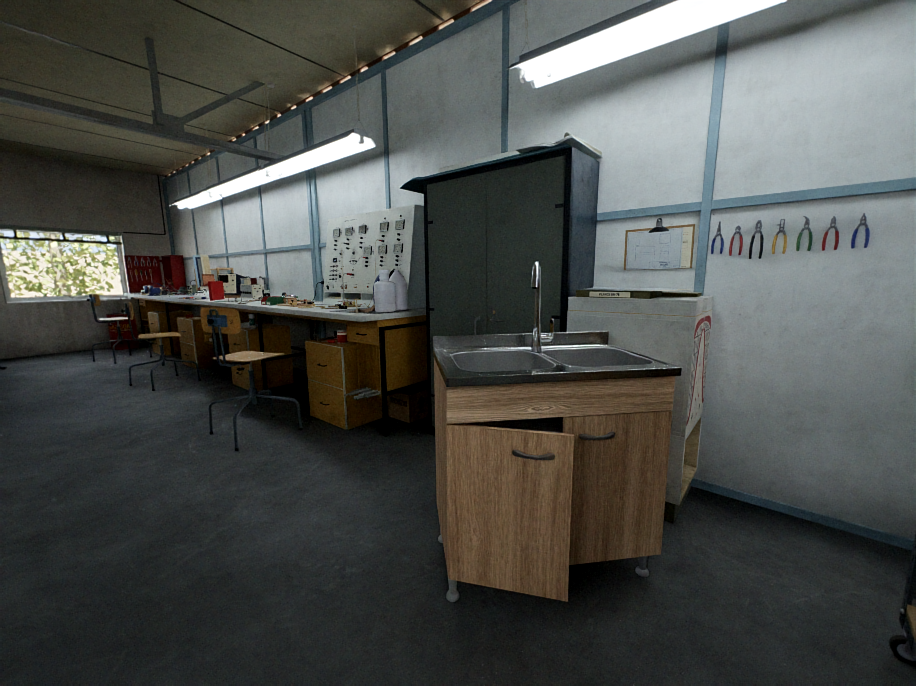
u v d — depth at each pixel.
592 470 1.372
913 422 1.644
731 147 1.903
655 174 2.123
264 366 4.084
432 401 2.876
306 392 4.034
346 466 2.448
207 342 5.041
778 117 1.784
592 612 1.378
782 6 1.731
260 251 5.108
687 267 2.075
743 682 1.143
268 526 1.865
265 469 2.419
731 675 1.163
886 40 1.559
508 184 2.246
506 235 2.298
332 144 3.187
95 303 5.417
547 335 1.627
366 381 3.029
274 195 4.730
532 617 1.359
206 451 2.678
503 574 1.303
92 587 1.512
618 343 1.897
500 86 2.641
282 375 4.292
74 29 2.934
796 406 1.874
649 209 2.146
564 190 2.048
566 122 2.391
